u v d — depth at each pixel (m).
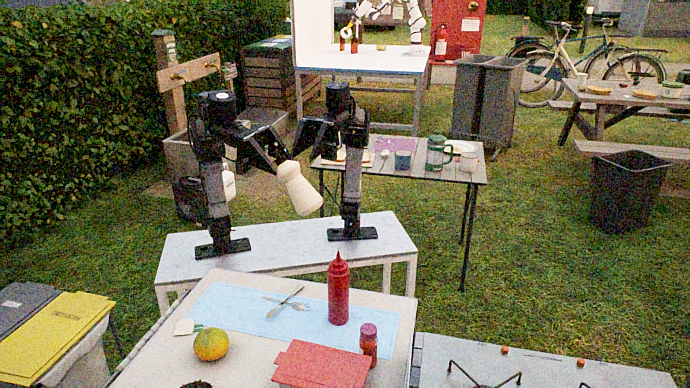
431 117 5.528
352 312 1.179
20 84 2.696
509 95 4.056
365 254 1.535
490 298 2.454
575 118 4.287
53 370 1.204
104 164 3.454
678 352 2.095
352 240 1.616
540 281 2.574
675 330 2.229
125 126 3.607
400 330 1.123
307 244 1.592
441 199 3.503
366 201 3.499
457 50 6.753
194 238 1.630
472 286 2.550
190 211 3.134
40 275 2.632
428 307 2.380
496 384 1.002
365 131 1.496
